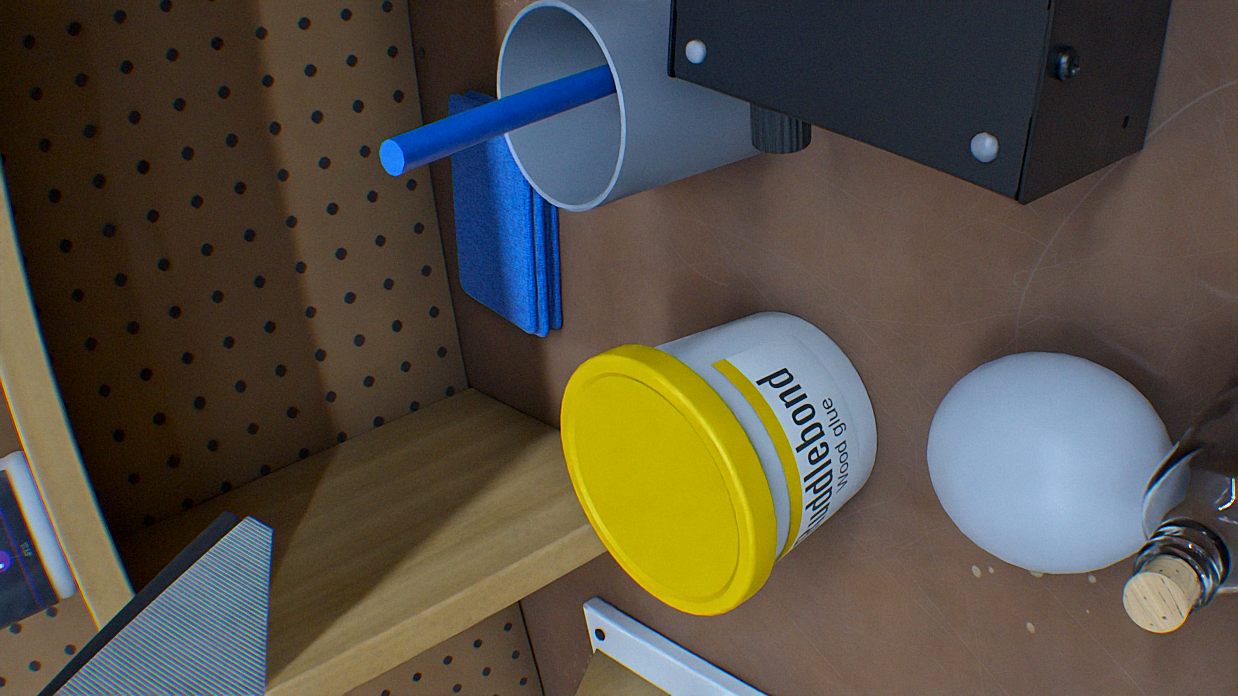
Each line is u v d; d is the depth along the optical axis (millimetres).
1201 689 308
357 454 521
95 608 269
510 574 417
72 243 400
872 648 419
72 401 411
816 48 246
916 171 328
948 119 227
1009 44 209
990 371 284
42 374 249
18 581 310
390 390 557
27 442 247
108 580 273
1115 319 294
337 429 534
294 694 344
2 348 237
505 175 464
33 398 247
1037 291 310
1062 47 207
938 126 229
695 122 309
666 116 299
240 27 446
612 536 383
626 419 349
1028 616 353
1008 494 262
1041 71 205
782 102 259
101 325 419
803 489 343
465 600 401
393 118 525
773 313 390
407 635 381
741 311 408
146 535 441
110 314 422
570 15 325
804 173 362
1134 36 236
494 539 437
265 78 463
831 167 352
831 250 365
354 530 447
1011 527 264
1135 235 281
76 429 415
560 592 608
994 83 215
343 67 496
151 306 439
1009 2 206
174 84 426
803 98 254
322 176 500
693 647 520
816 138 353
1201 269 269
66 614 416
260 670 51
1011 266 314
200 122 441
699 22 270
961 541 365
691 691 514
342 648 363
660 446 340
